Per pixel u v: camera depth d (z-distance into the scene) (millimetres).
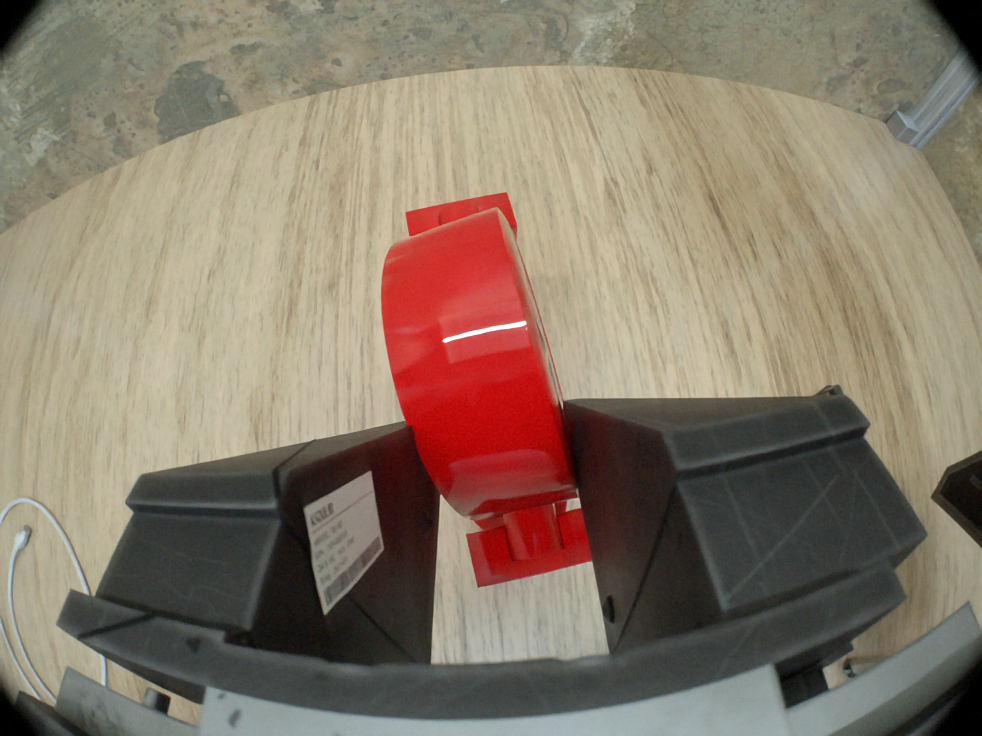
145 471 209
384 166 262
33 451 212
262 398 220
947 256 240
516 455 99
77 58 166
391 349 98
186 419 218
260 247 248
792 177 258
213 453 212
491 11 239
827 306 227
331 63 265
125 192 278
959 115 202
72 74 177
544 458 99
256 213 257
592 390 216
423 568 88
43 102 182
